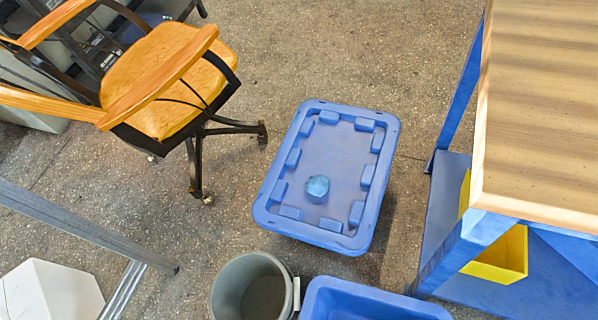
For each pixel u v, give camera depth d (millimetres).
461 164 1057
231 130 1369
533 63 405
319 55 1711
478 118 403
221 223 1278
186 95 1011
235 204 1314
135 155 1518
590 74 385
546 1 460
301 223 941
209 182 1386
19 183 1521
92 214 1378
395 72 1577
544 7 454
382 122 1100
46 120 1580
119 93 1077
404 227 1175
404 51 1644
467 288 866
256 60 1756
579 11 441
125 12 1123
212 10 2060
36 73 1497
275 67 1707
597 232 321
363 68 1619
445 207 989
